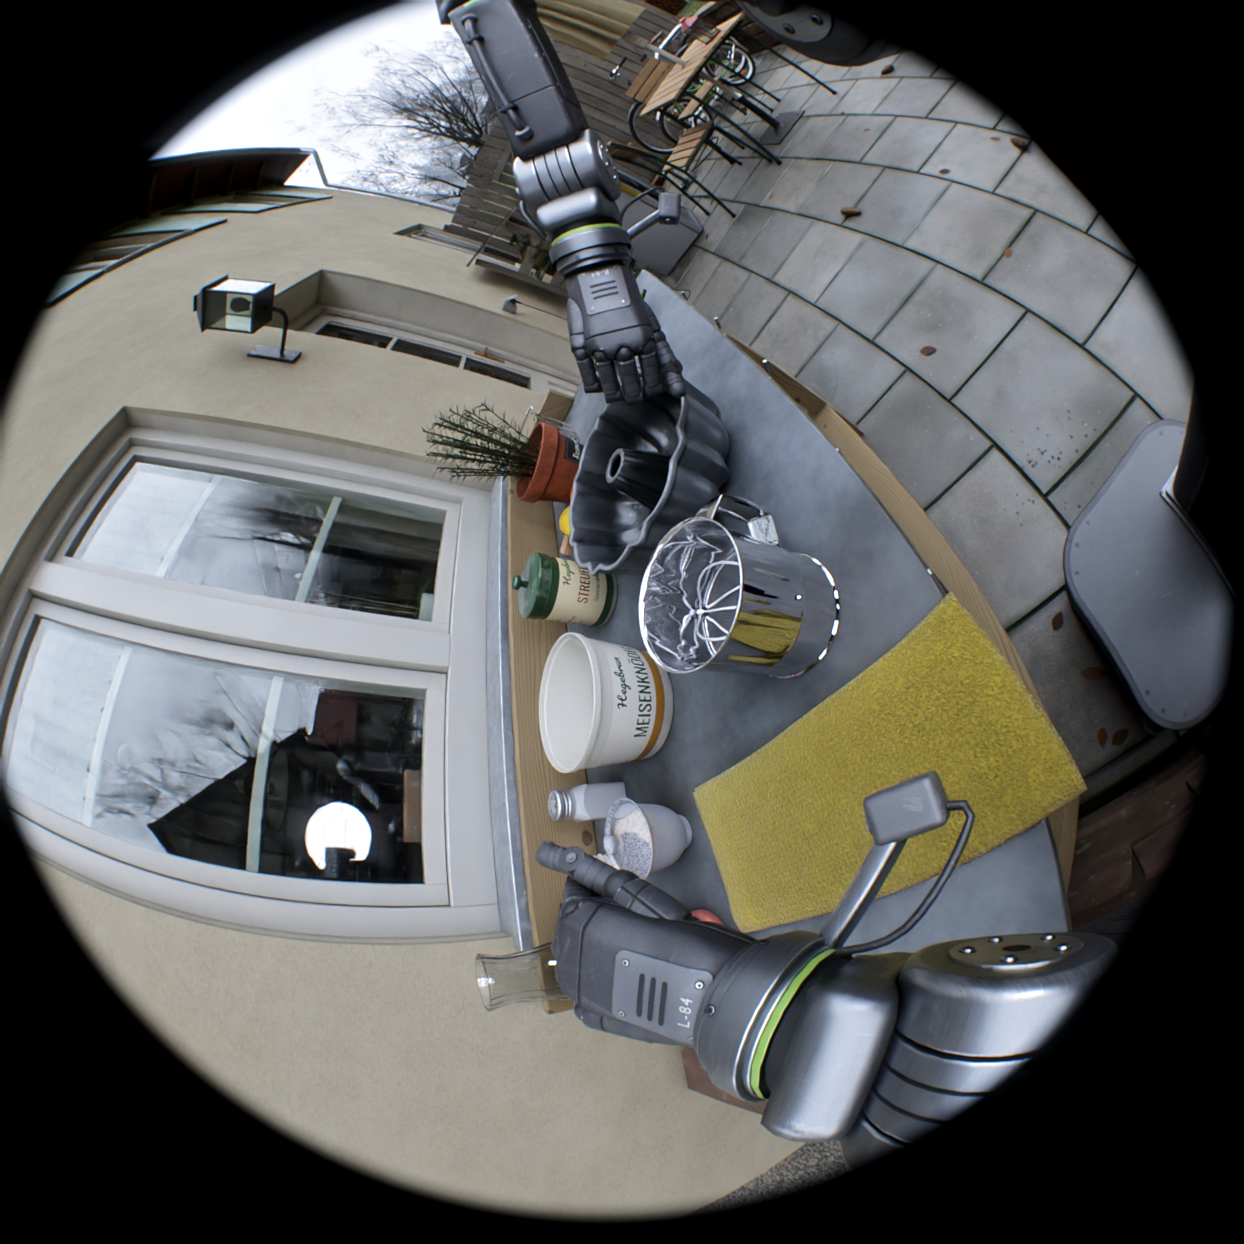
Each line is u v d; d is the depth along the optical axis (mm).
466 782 684
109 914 188
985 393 751
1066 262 418
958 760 183
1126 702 399
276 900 412
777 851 283
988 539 759
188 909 313
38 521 356
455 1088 299
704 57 894
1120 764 377
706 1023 83
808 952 91
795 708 311
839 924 96
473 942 470
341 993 334
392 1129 205
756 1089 60
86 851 236
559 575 572
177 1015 162
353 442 947
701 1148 294
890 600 253
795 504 343
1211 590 169
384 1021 334
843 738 258
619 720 410
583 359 290
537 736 610
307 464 912
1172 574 250
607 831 405
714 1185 216
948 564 691
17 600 293
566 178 209
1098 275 340
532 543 858
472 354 2089
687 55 1088
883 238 985
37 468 360
